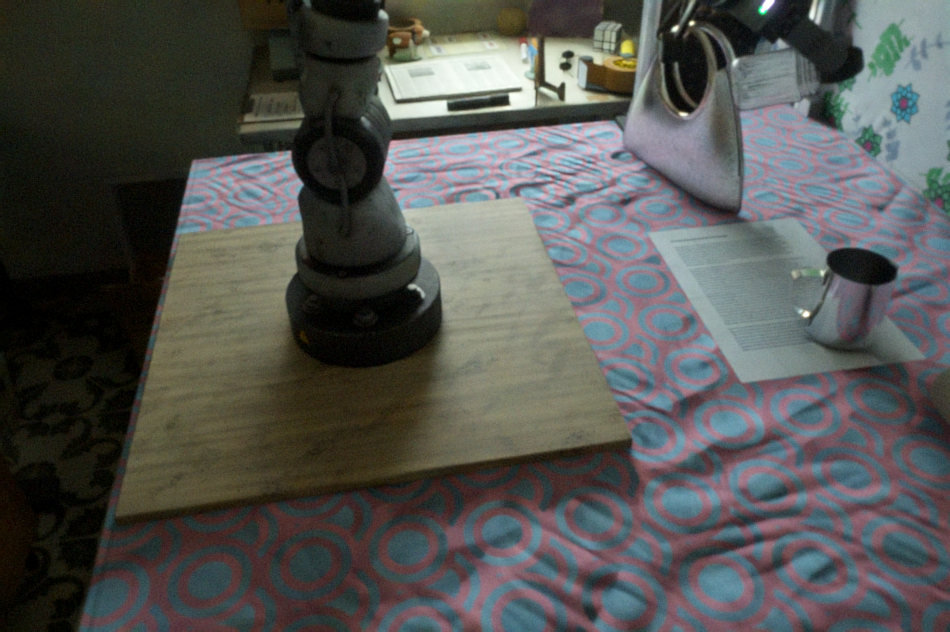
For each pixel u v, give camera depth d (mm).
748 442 733
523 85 1790
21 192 2195
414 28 1883
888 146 1154
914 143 1100
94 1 1926
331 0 629
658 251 993
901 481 693
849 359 823
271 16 1780
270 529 663
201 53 2045
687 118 1048
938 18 1027
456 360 810
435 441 721
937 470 703
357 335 776
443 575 625
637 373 811
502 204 1065
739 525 659
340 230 736
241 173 1180
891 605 598
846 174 1147
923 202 1079
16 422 1957
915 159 1102
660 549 641
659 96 1101
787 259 973
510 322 859
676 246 1001
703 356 831
